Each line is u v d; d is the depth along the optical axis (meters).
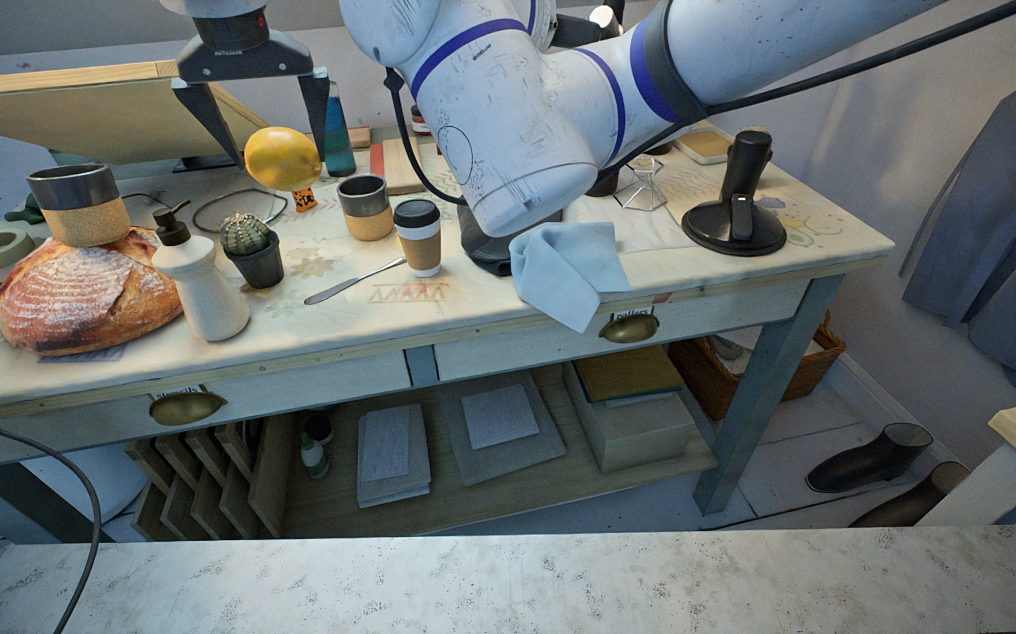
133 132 0.797
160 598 0.574
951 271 1.182
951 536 0.592
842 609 0.537
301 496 1.171
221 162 1.087
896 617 0.530
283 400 0.732
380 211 0.784
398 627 0.541
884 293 1.417
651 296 0.714
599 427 1.125
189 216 0.903
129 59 1.057
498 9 0.336
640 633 0.528
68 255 0.600
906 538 0.592
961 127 1.150
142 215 0.913
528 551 0.598
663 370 1.189
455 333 0.681
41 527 0.798
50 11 0.933
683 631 0.527
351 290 0.712
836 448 1.469
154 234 0.672
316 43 1.110
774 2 0.272
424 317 0.659
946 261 1.183
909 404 1.396
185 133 0.844
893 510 1.230
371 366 0.726
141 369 0.608
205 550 0.614
